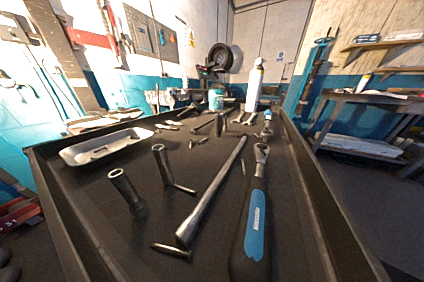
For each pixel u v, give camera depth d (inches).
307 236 3.71
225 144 10.00
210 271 3.00
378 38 40.70
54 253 23.93
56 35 29.08
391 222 29.29
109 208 4.62
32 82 30.79
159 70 68.08
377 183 42.29
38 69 31.09
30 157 5.88
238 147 8.57
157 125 13.66
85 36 34.84
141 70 58.53
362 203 34.88
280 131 13.01
